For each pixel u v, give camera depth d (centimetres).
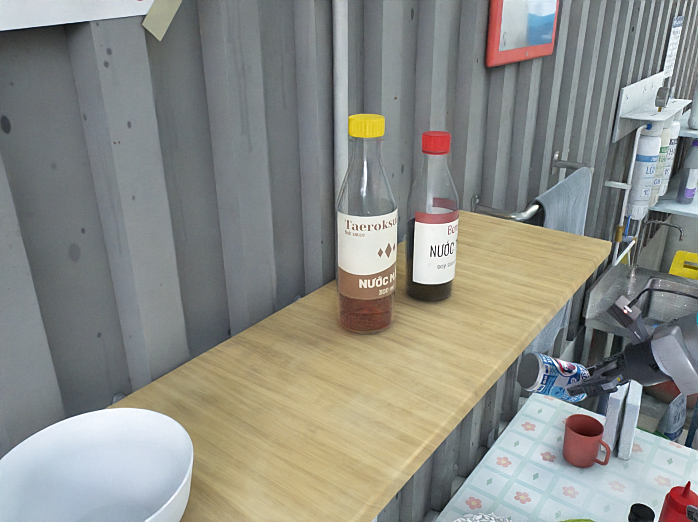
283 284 70.7
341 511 40.5
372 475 43.5
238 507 40.8
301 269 72.8
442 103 86.7
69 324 49.4
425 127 85.6
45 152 44.5
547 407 152.0
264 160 60.1
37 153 44.0
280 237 68.2
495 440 149.1
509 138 115.8
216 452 45.8
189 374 55.4
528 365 107.3
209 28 52.5
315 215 69.9
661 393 280.7
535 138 126.8
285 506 40.9
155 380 54.6
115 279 51.5
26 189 44.0
